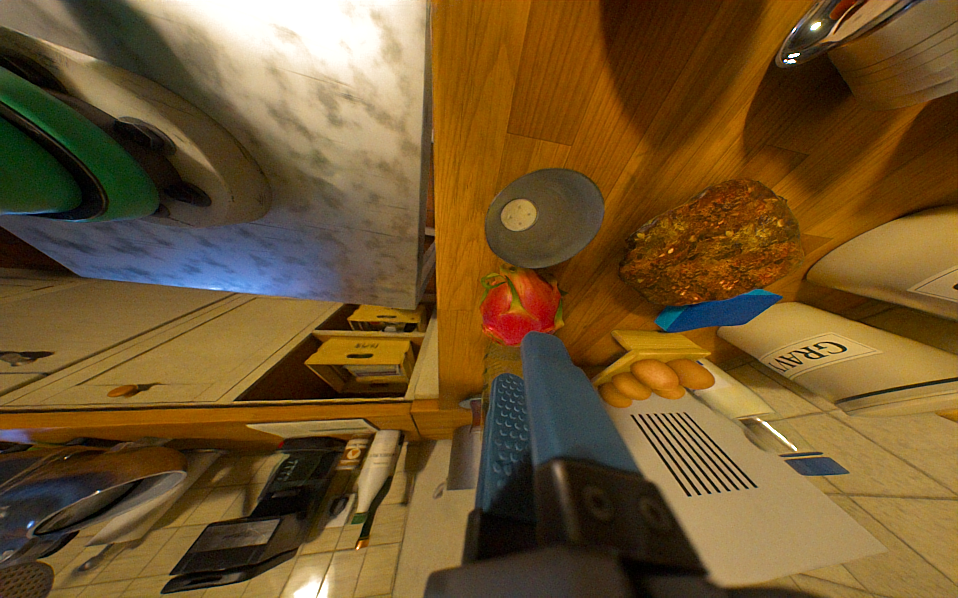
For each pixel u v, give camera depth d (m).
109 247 0.231
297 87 0.150
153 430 0.483
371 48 0.139
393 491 0.740
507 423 0.077
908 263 0.155
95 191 0.118
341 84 0.150
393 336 0.861
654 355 0.237
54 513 0.370
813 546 0.209
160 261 0.249
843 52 0.081
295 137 0.171
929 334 0.229
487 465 0.063
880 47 0.076
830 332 0.207
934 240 0.148
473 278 0.185
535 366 0.061
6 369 0.525
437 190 0.127
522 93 0.097
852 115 0.112
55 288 0.828
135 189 0.128
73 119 0.106
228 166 0.160
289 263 0.264
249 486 0.703
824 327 0.212
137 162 0.126
